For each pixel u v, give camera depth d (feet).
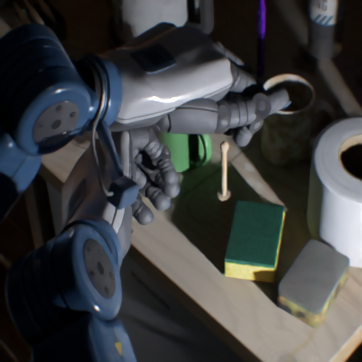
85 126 2.668
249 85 3.012
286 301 3.606
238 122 2.948
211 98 2.895
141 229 3.997
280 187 4.134
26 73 2.465
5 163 2.544
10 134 2.510
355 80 4.627
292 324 3.613
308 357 3.503
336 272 3.645
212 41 2.968
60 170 4.274
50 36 2.576
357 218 3.614
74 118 2.563
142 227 4.005
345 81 4.625
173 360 4.476
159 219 4.033
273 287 3.744
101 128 2.678
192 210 4.061
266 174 4.194
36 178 4.739
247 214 3.886
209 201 4.094
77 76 2.527
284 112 3.995
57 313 2.371
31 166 2.627
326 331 3.582
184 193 4.135
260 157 4.273
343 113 4.459
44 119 2.485
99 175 2.493
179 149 4.122
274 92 3.025
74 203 2.880
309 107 4.022
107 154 2.612
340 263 3.676
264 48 4.841
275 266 3.709
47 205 4.904
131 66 2.784
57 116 2.511
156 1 4.530
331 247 3.795
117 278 2.521
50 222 4.987
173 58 2.854
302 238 3.919
